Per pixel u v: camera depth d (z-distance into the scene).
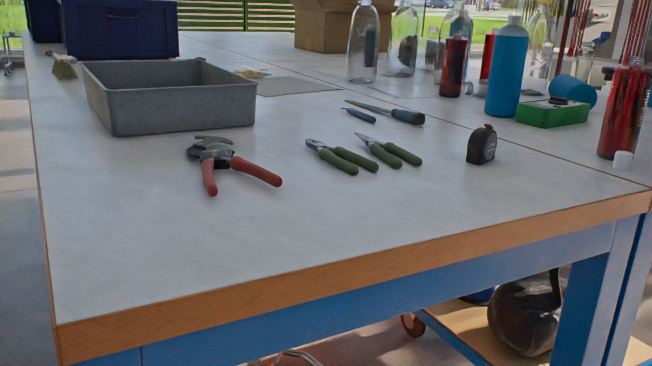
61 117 1.103
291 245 0.587
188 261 0.543
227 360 0.535
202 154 0.843
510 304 1.432
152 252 0.558
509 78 1.256
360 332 1.853
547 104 1.248
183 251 0.563
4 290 2.009
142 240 0.583
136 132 0.984
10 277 2.099
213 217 0.651
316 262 0.553
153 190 0.729
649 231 0.878
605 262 0.845
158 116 0.994
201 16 6.896
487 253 0.675
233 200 0.706
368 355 1.736
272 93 1.462
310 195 0.736
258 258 0.555
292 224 0.641
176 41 2.051
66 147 0.902
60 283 0.493
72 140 0.944
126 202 0.684
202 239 0.592
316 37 2.554
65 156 0.855
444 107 1.384
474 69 2.190
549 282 1.499
